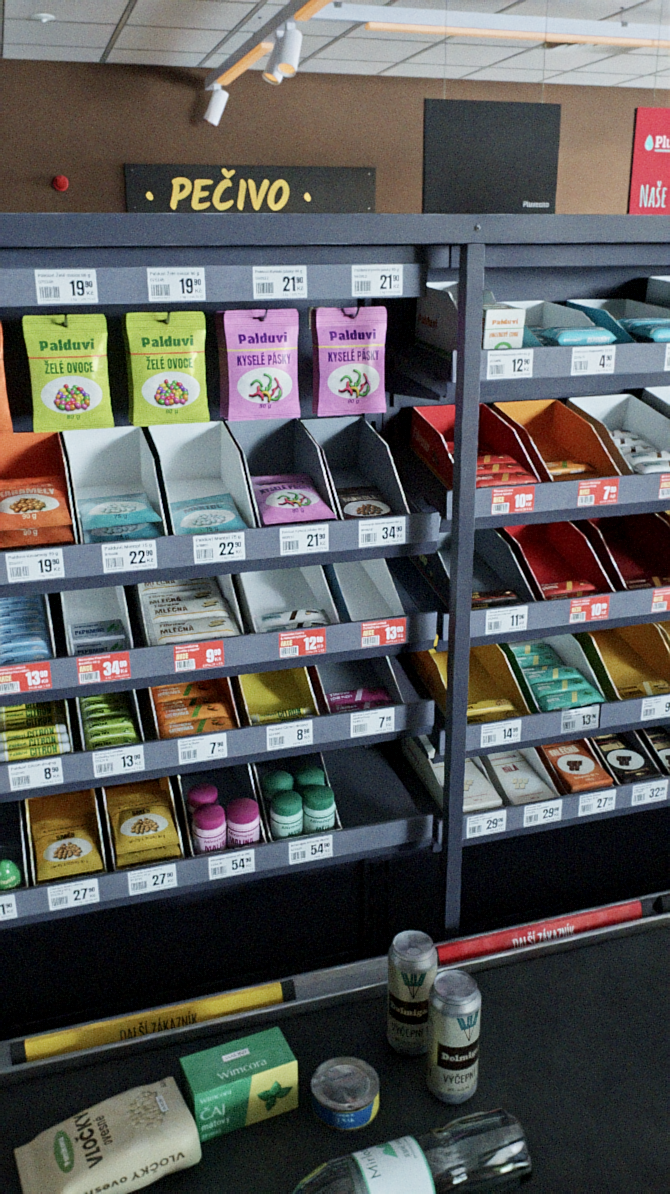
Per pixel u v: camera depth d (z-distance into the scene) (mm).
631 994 1446
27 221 1075
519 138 3813
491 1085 1289
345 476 1597
